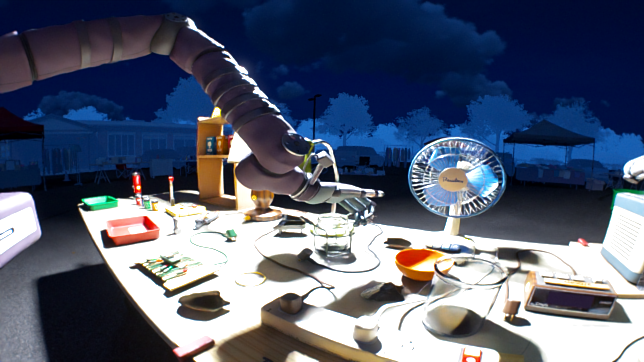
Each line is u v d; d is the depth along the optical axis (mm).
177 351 198
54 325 614
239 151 808
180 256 495
